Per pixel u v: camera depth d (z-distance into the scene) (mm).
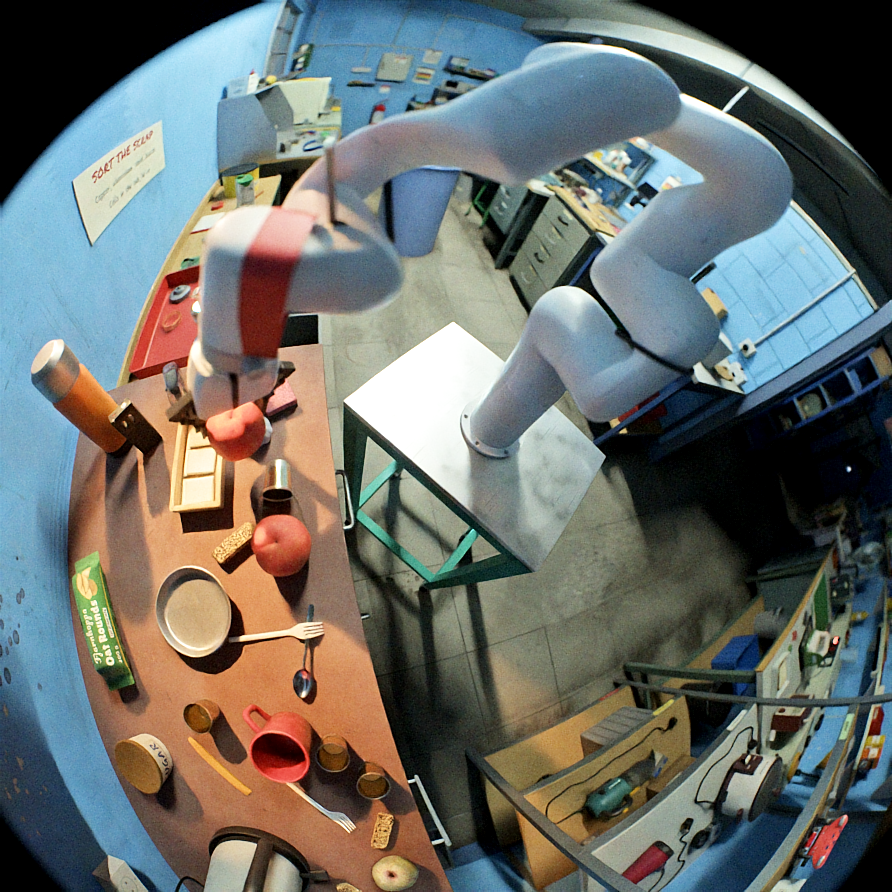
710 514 2127
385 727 429
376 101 1844
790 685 843
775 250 729
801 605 1025
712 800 589
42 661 191
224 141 572
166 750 303
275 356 230
